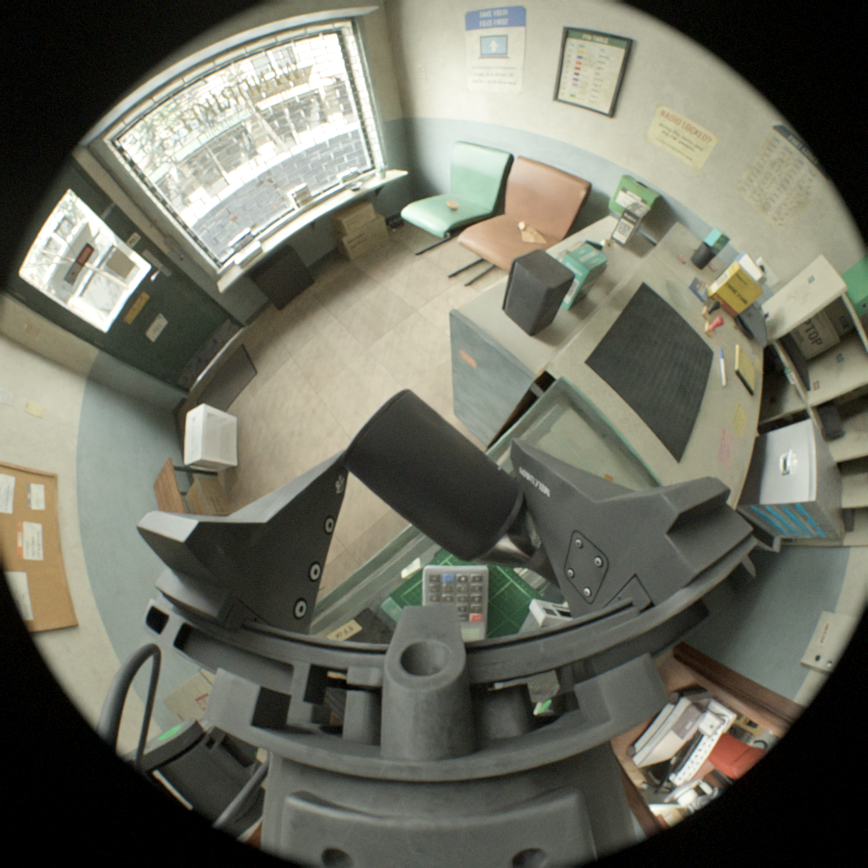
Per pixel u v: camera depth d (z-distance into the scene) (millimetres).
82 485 390
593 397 397
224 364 1662
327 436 1415
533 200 1041
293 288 1670
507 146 904
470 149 975
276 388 1537
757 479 377
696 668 555
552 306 454
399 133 1151
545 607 286
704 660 516
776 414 460
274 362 1601
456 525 84
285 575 56
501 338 551
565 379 415
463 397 1000
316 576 71
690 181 386
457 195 1357
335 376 1520
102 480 549
